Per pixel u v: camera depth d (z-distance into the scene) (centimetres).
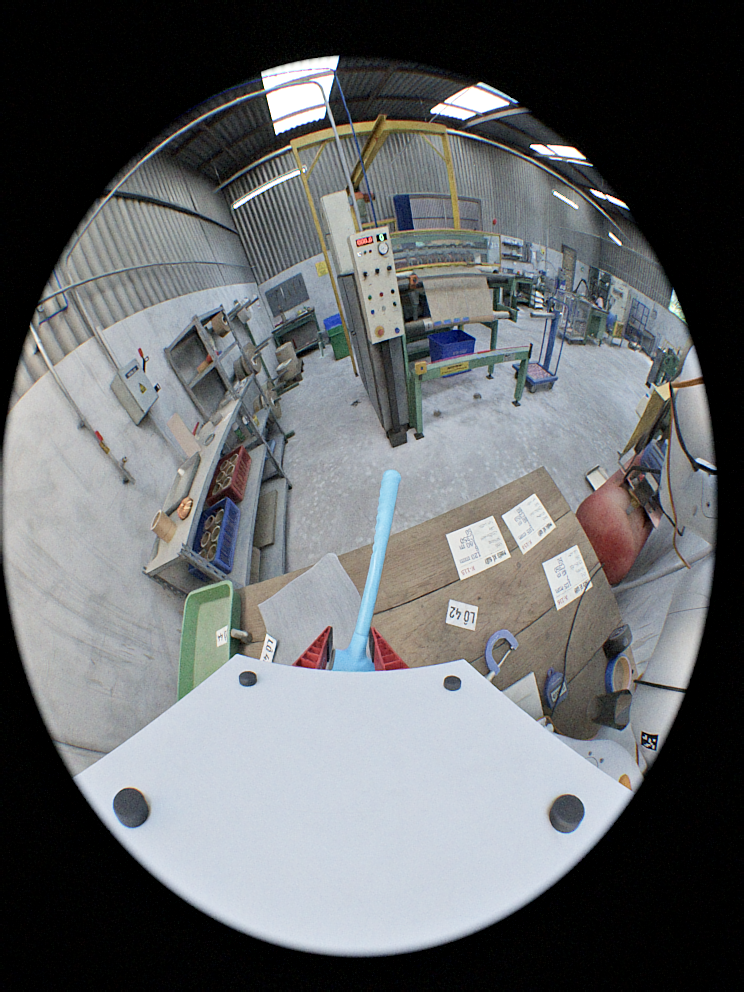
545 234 223.1
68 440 27.7
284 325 366.6
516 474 139.8
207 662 45.6
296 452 232.5
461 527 47.9
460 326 231.1
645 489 28.1
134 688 41.4
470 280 120.6
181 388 118.3
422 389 230.8
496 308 150.6
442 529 49.3
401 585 45.5
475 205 541.7
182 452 116.5
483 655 33.0
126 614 51.8
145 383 72.6
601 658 19.1
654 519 27.8
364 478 182.0
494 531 44.5
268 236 260.3
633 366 149.0
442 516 51.0
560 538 36.7
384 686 5.3
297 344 451.6
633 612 29.7
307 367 385.2
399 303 107.0
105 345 40.8
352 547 151.4
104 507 50.0
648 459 30.0
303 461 219.6
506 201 195.1
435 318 136.5
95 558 40.9
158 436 93.5
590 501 63.1
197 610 55.4
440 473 162.3
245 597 54.6
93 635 30.2
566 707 19.2
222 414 128.1
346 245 118.7
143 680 48.2
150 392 77.3
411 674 5.9
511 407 178.6
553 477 126.2
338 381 301.1
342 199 89.0
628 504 41.9
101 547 45.4
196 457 94.4
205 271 143.4
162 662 63.5
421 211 618.7
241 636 44.4
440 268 125.5
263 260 296.1
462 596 40.0
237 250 233.1
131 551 63.8
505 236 268.8
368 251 82.5
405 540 50.8
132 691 39.7
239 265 231.7
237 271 233.5
